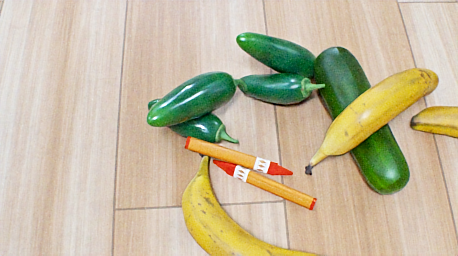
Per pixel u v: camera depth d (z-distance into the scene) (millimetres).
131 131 544
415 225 490
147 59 586
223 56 586
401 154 483
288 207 502
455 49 586
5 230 495
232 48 591
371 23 605
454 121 512
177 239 489
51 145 538
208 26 606
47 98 566
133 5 625
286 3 621
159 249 485
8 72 584
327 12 613
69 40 602
